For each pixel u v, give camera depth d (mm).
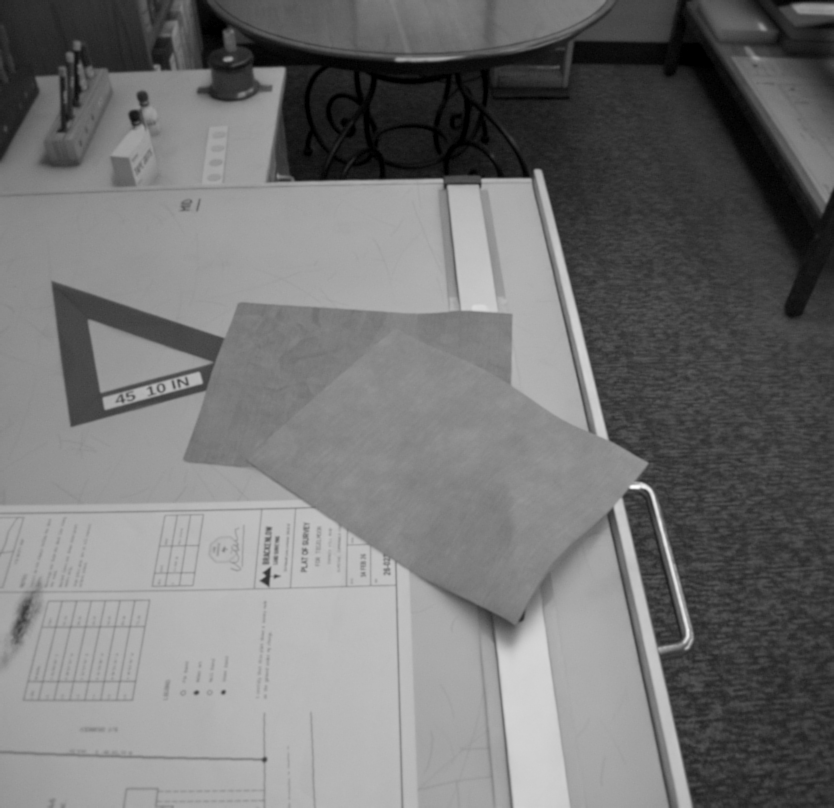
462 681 677
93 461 822
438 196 1132
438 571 735
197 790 613
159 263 1030
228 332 943
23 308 972
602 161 2905
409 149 2934
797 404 2149
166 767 624
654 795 616
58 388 887
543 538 715
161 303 980
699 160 2926
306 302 984
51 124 1443
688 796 600
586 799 614
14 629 696
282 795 613
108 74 1490
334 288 1001
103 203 1115
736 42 2869
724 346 2289
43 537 760
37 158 1369
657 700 651
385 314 969
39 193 1131
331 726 649
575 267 2507
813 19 2806
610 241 2596
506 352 916
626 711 661
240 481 809
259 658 686
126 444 837
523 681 667
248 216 1097
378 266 1030
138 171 1265
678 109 3170
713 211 2718
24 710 650
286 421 859
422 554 750
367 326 956
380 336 945
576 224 2652
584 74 3344
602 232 2627
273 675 677
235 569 743
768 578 1801
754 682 1640
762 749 1548
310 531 771
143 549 755
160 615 711
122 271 1019
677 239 2611
